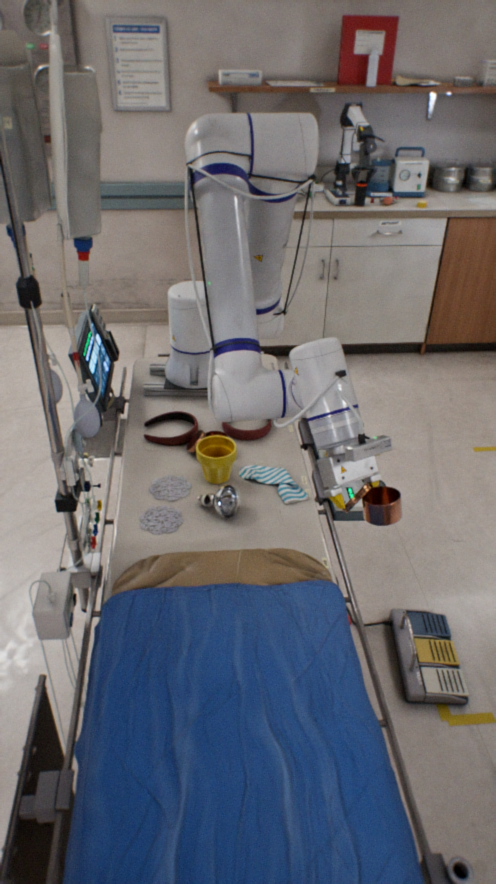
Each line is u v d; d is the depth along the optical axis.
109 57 3.495
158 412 1.955
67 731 1.957
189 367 1.980
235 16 3.448
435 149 3.914
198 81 3.605
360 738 1.013
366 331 3.916
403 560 2.575
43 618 1.217
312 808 0.927
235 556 1.351
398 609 2.301
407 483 2.985
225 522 1.551
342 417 1.178
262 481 1.676
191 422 1.901
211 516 1.568
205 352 1.963
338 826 0.906
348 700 1.069
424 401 3.597
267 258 1.685
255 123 1.380
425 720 2.004
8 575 2.478
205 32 3.477
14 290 4.185
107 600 1.255
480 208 3.552
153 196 3.908
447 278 3.767
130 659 1.128
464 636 2.271
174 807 0.924
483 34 3.593
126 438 1.840
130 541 1.492
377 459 3.137
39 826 1.184
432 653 2.155
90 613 1.342
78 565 1.430
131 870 0.858
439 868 0.948
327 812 0.921
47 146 3.682
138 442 1.823
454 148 3.920
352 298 3.787
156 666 1.118
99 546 1.506
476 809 1.786
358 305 3.815
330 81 3.660
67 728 1.965
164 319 4.383
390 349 4.067
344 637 1.178
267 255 1.674
